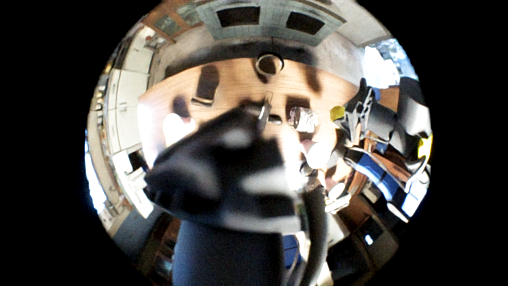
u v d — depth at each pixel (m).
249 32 0.600
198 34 0.561
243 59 0.257
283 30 0.542
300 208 0.410
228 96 0.298
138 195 0.538
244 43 0.707
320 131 0.352
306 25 0.380
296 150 0.372
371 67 0.653
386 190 0.104
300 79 0.287
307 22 0.333
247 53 0.759
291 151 0.372
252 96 0.304
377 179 0.148
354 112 0.100
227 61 0.255
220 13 0.254
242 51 0.746
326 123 0.342
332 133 0.357
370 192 0.957
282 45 0.727
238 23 0.438
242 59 0.256
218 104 0.304
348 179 1.320
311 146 0.277
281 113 0.326
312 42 0.637
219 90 0.289
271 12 0.296
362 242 0.524
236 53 0.750
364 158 0.214
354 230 0.835
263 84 0.292
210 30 0.454
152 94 0.247
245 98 0.304
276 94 0.304
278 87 0.297
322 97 0.309
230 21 0.386
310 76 0.282
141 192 0.611
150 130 0.302
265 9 0.262
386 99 0.487
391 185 0.090
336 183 0.350
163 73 0.687
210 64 0.252
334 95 0.304
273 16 0.347
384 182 0.120
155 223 0.934
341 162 0.410
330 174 0.427
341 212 1.487
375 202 0.830
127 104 0.381
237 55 0.760
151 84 0.693
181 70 0.735
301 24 0.386
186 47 0.615
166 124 0.219
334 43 0.634
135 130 0.612
